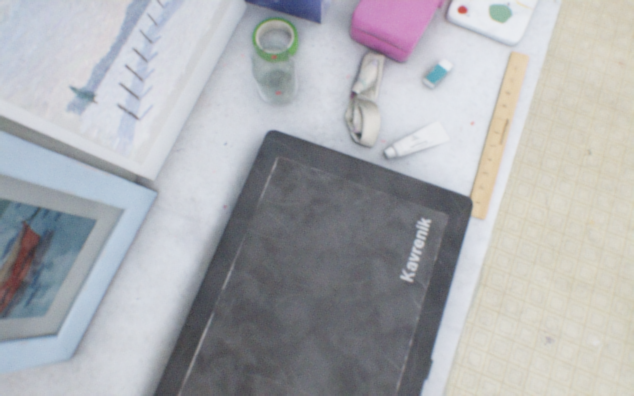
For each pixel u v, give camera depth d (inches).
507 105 22.16
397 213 18.98
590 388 45.06
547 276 48.19
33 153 14.02
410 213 18.98
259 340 17.58
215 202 21.03
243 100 22.52
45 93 14.29
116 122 17.67
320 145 19.94
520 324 46.82
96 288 18.97
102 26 15.52
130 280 20.04
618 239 49.27
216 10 21.50
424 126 22.06
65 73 14.74
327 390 17.06
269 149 19.85
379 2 21.45
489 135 21.72
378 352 17.43
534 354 45.99
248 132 22.02
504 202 50.51
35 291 16.41
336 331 17.66
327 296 18.04
